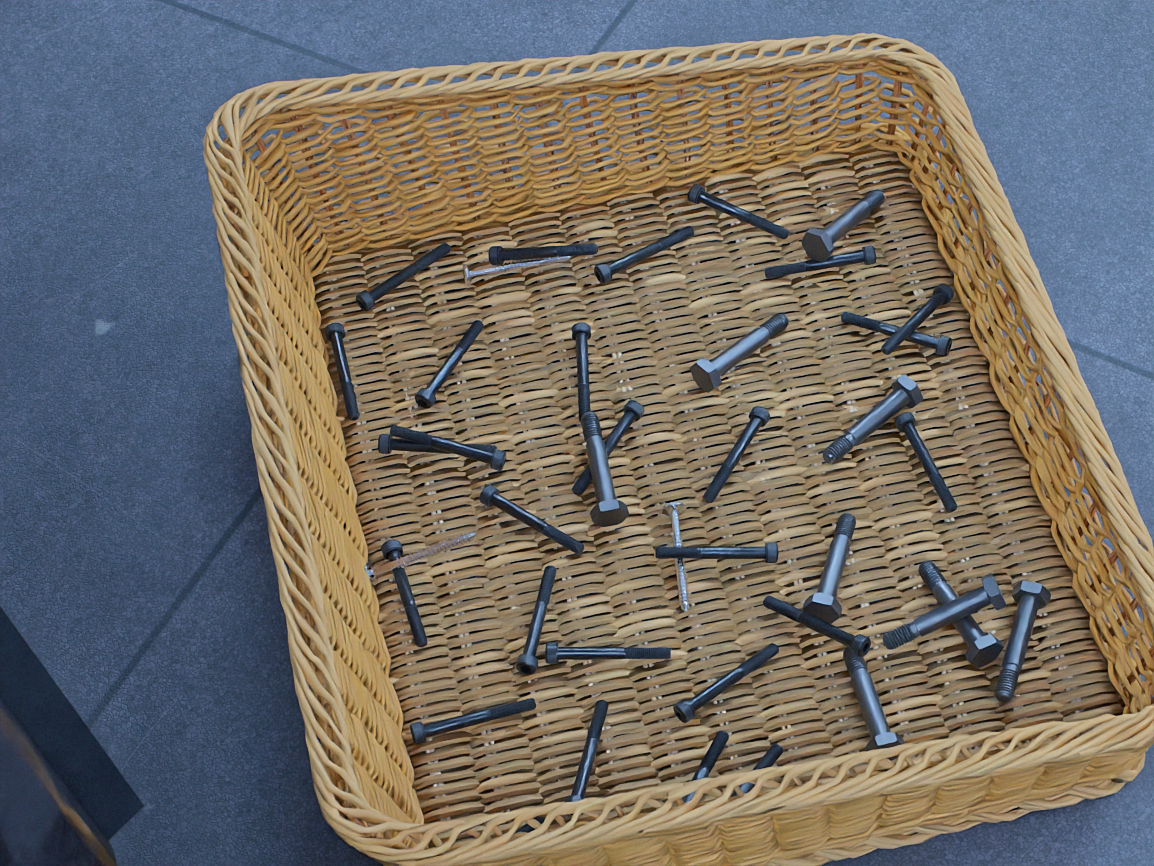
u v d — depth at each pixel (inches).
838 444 54.62
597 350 56.90
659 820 44.74
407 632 52.57
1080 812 51.06
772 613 53.67
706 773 50.31
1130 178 60.67
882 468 54.97
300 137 54.82
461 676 52.03
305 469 50.13
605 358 56.76
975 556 54.51
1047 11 63.90
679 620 52.80
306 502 48.96
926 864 50.40
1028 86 62.38
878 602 53.28
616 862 46.75
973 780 47.37
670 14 63.75
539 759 50.97
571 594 53.10
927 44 63.18
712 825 45.94
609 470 54.00
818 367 56.60
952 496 54.13
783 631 52.63
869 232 59.64
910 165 59.77
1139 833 50.80
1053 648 52.44
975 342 57.07
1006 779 48.37
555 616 52.91
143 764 51.57
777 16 63.72
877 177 59.73
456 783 50.61
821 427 55.60
